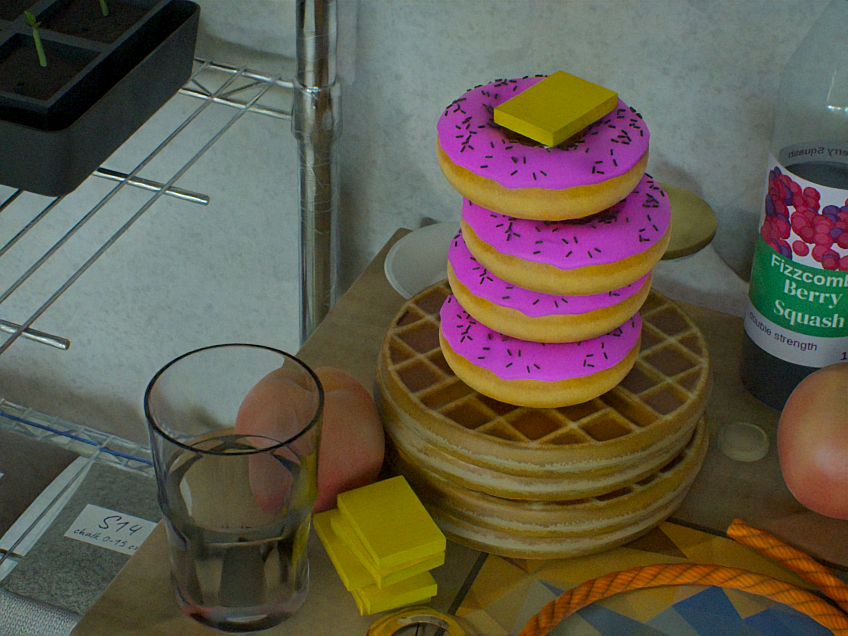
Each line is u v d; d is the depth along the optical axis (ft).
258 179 4.413
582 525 3.334
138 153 4.514
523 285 3.181
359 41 4.104
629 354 3.353
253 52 4.229
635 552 3.436
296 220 4.433
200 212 4.536
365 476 3.402
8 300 4.952
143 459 4.742
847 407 3.402
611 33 3.856
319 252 4.257
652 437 3.306
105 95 3.666
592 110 3.179
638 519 3.381
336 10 3.961
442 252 4.082
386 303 4.007
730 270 4.042
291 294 4.559
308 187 4.163
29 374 5.070
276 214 4.447
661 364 3.468
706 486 3.585
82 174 3.687
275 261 4.524
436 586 3.293
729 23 3.742
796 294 3.587
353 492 3.342
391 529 3.276
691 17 3.767
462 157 3.142
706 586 3.373
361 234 4.380
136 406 4.973
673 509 3.492
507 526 3.343
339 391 3.404
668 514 3.484
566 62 3.932
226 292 4.638
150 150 4.495
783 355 3.671
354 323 3.950
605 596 3.329
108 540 4.433
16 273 4.888
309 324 4.371
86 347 4.930
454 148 3.161
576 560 3.416
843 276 3.541
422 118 4.145
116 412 5.015
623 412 3.366
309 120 4.055
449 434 3.308
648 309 3.618
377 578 3.238
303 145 4.112
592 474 3.291
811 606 3.296
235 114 4.340
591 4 3.839
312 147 4.104
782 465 3.480
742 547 3.453
